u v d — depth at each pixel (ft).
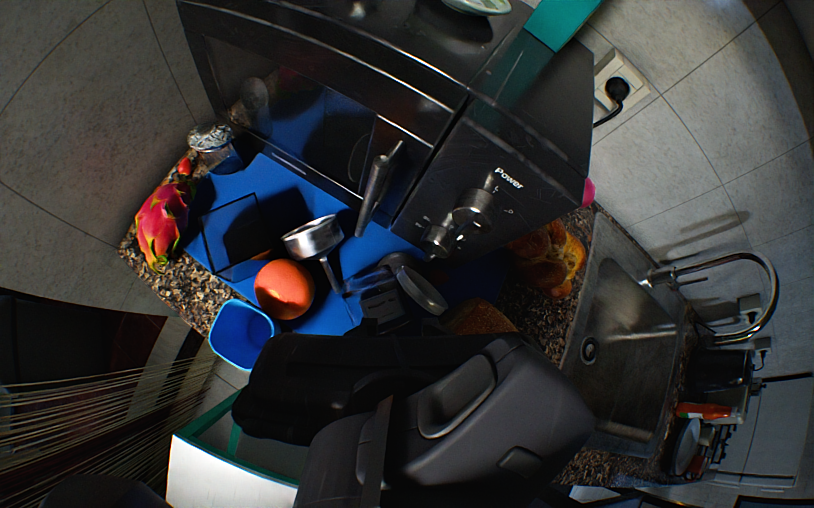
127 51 0.498
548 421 0.240
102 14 0.289
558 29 0.736
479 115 0.578
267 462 2.241
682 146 1.135
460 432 0.219
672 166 1.282
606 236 1.838
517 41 0.751
